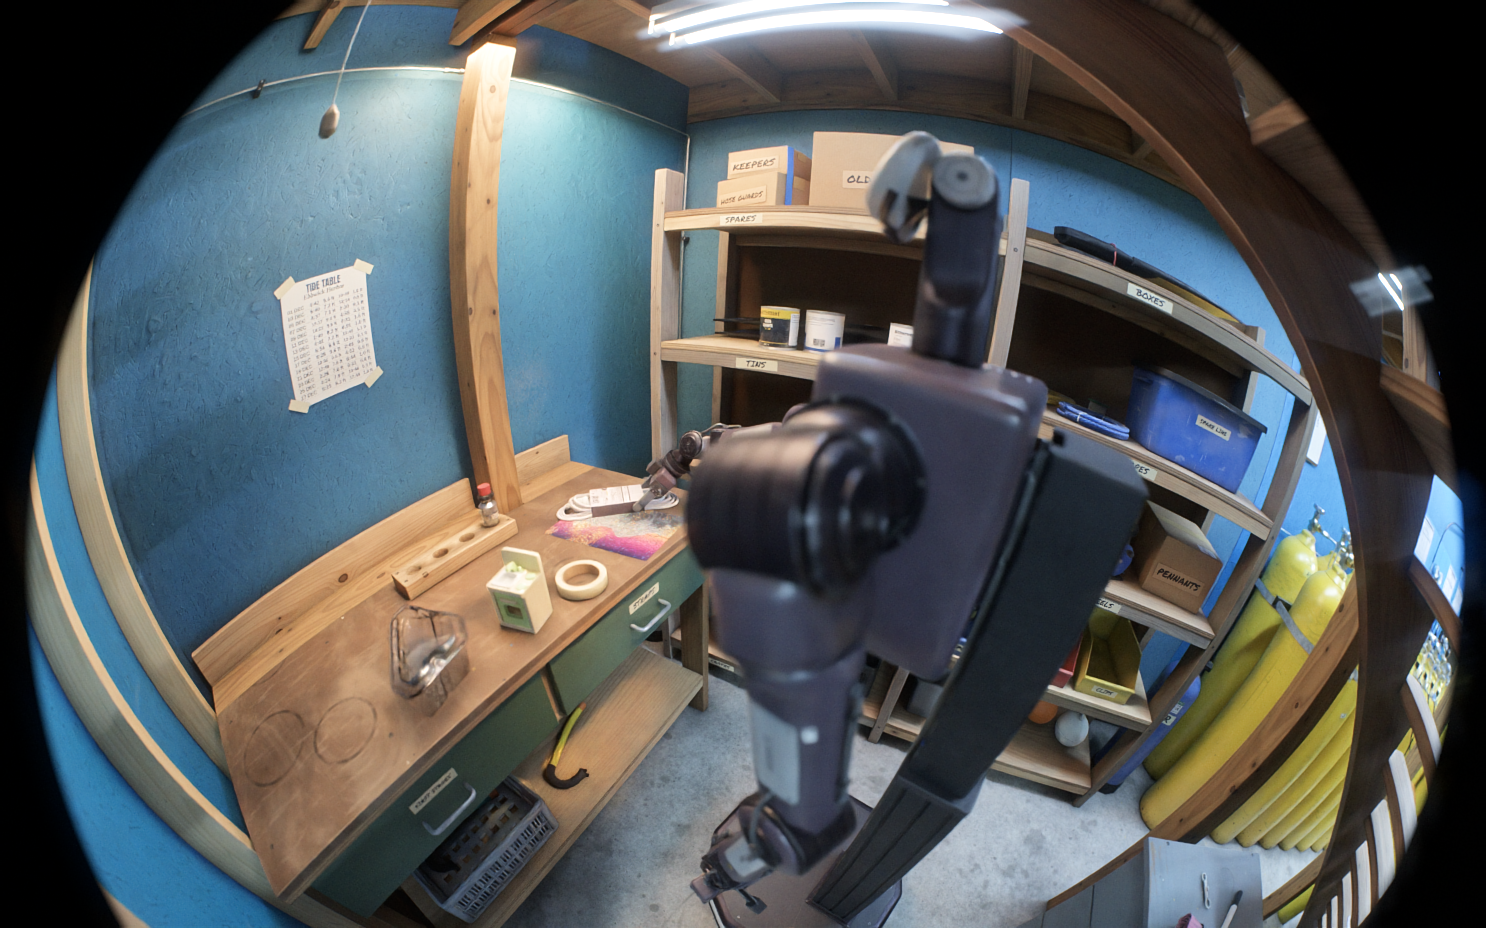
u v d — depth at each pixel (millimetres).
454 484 1039
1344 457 146
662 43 677
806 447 219
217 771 394
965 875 1115
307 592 694
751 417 1684
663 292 1112
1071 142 681
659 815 1304
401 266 664
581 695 895
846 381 292
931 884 1103
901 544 317
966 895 1054
